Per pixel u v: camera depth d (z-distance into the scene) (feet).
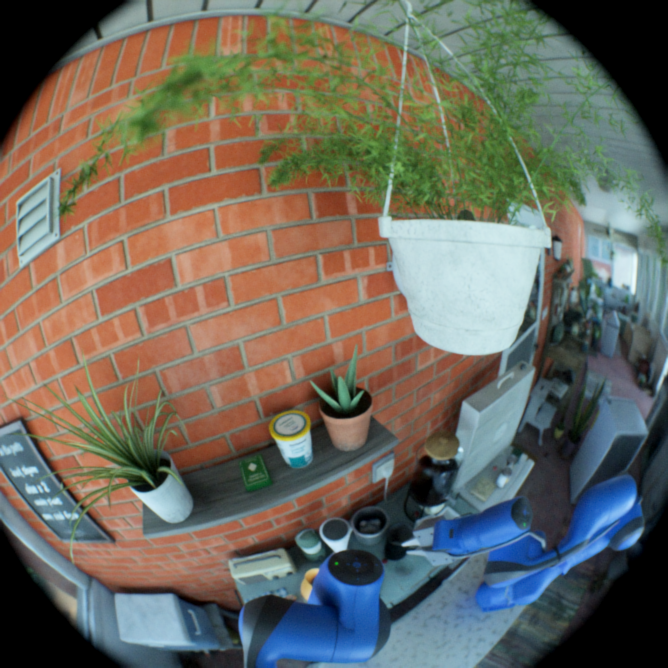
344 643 0.387
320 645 0.377
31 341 0.797
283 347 1.954
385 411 2.728
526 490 4.624
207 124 1.170
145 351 1.435
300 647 0.363
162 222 1.283
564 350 5.628
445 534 1.134
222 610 2.456
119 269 1.197
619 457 2.066
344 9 0.841
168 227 1.309
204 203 1.381
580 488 3.059
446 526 1.178
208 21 0.624
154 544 1.736
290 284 1.841
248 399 1.936
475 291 0.694
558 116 1.585
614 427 2.369
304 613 0.522
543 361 6.618
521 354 4.992
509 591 1.002
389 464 2.996
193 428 1.749
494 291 0.670
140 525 1.614
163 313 1.448
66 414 1.089
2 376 0.543
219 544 2.186
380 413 2.697
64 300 0.971
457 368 3.264
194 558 2.077
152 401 1.542
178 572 1.993
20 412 0.709
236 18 0.722
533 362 5.990
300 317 1.953
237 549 2.352
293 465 1.853
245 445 2.015
